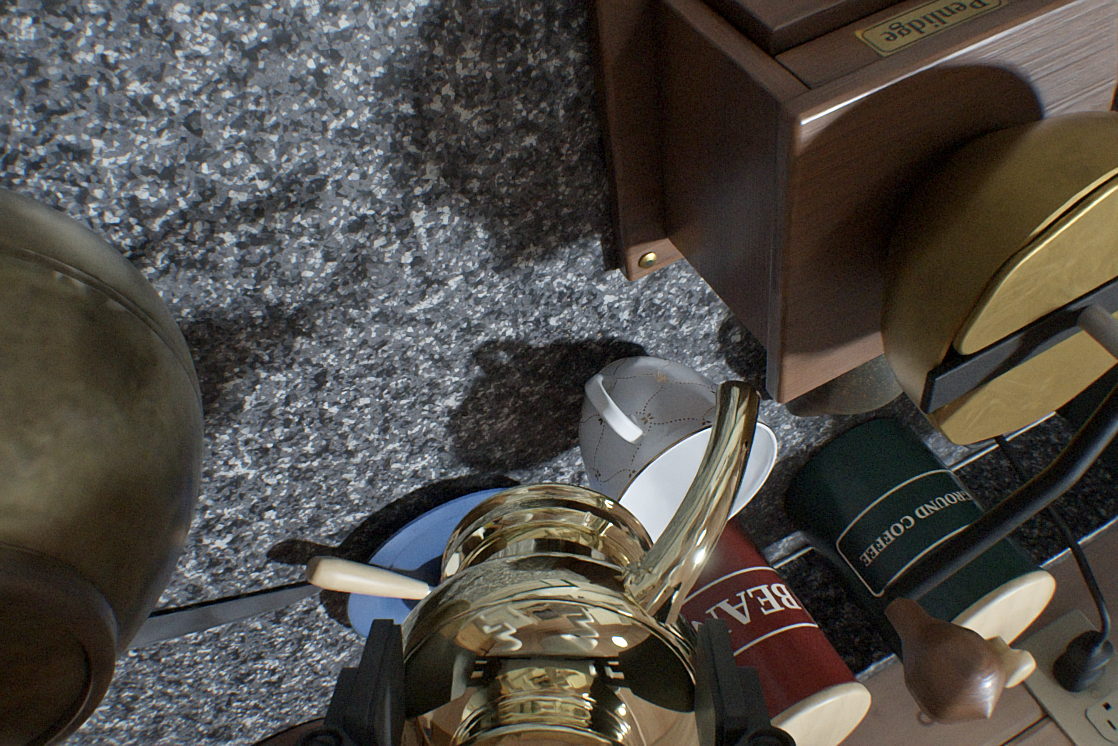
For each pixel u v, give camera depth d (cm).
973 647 30.6
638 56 37.5
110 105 31.0
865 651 71.8
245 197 35.3
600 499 33.4
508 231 41.9
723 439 29.5
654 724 27.6
